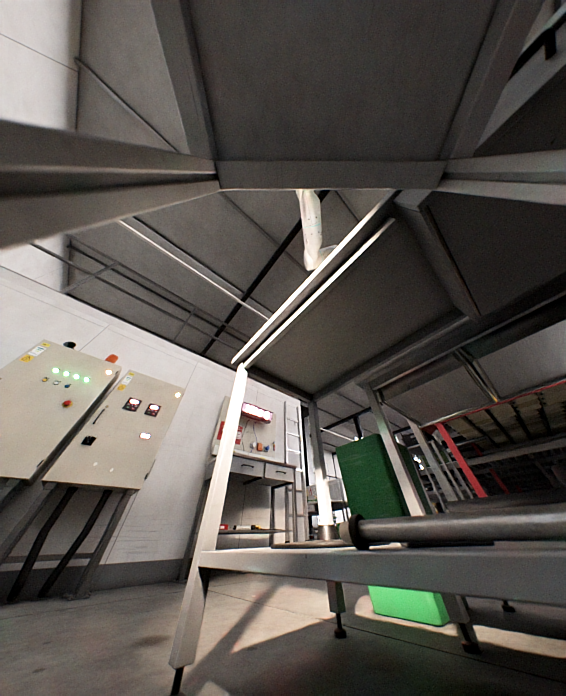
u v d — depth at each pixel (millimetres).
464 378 873
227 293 5708
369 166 313
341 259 617
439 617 624
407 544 270
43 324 1970
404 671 416
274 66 266
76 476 1364
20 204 80
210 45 253
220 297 6203
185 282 5816
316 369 1011
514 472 3074
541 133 355
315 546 378
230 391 3048
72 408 1542
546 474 2233
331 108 293
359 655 479
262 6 236
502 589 145
